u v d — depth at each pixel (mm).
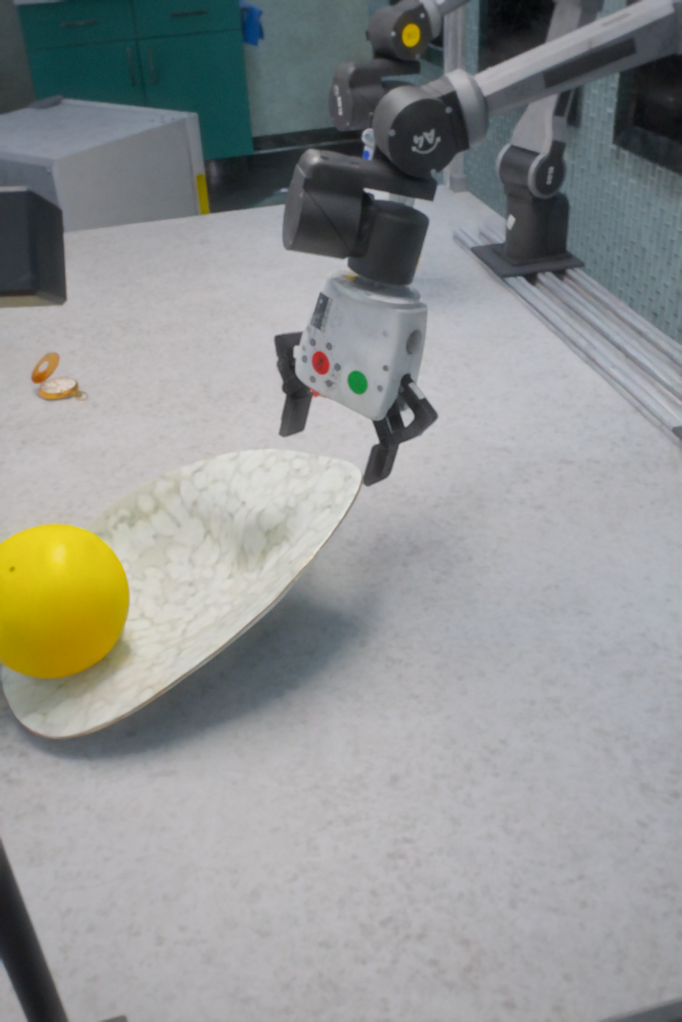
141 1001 567
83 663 744
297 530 805
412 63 1210
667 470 1005
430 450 1063
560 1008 551
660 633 803
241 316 1396
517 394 1159
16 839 666
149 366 1275
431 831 654
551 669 775
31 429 1149
